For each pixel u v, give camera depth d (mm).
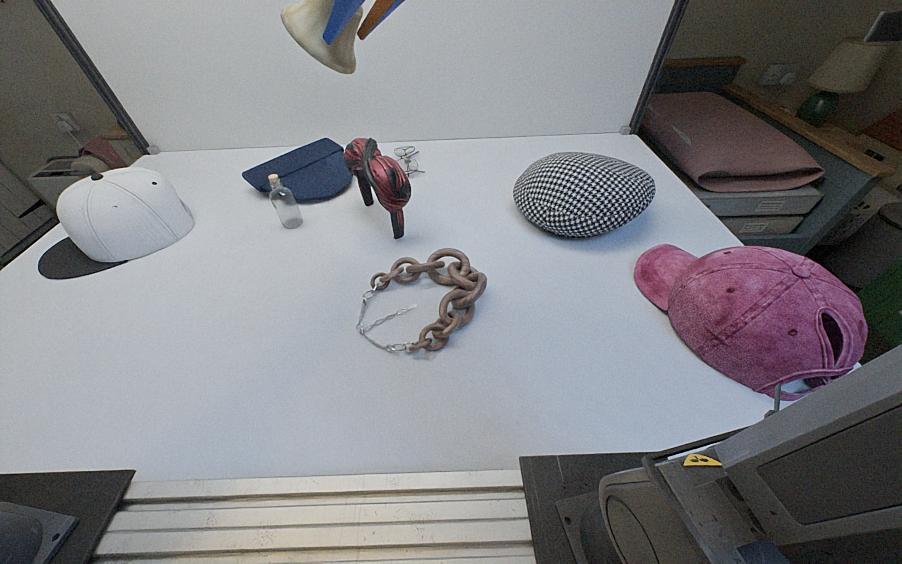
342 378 429
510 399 403
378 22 350
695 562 132
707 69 1621
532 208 580
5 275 583
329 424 390
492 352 448
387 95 811
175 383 432
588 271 544
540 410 393
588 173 536
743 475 125
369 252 593
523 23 715
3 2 1420
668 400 396
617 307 492
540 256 572
